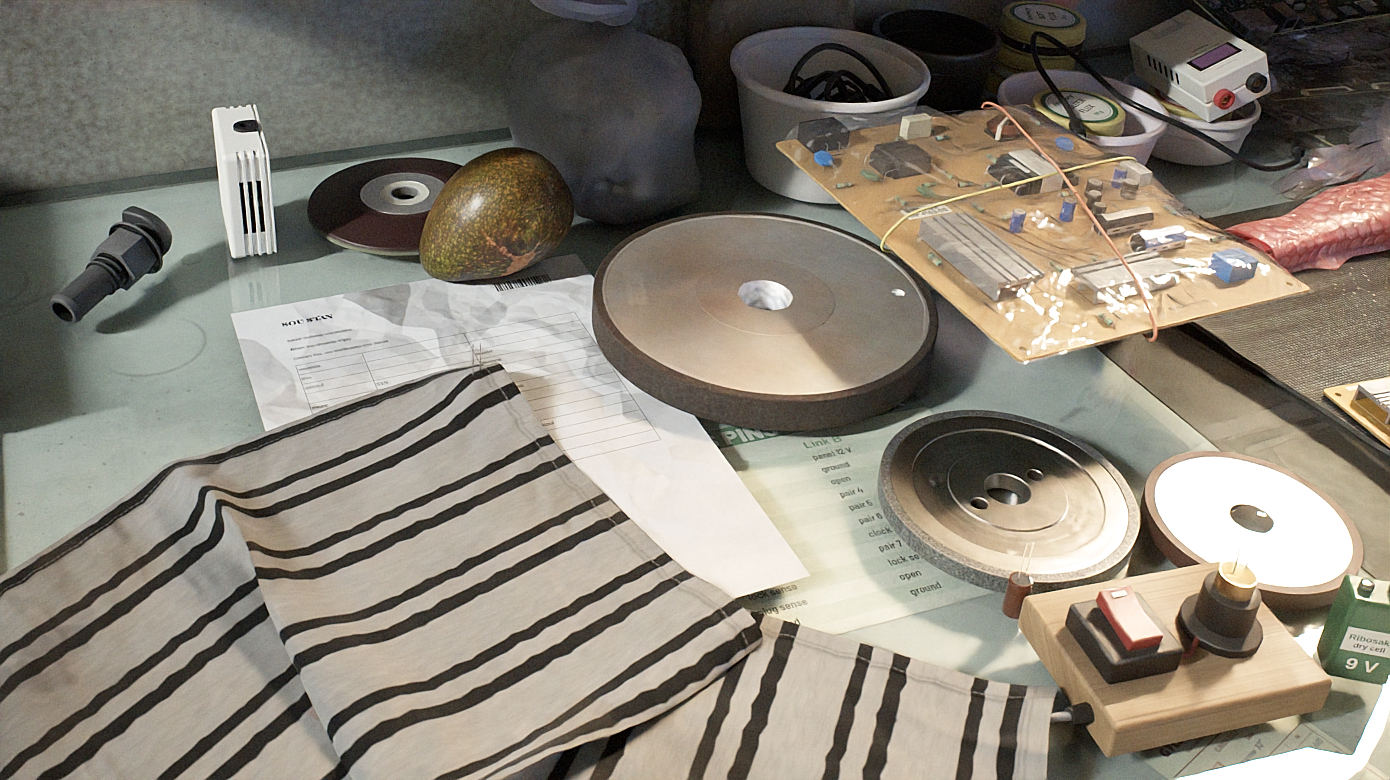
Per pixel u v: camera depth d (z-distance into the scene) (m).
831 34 0.992
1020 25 1.057
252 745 0.517
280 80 0.919
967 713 0.551
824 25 1.012
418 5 0.936
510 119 0.898
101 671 0.543
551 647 0.569
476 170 0.789
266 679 0.545
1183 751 0.557
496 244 0.781
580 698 0.541
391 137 0.974
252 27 0.894
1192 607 0.578
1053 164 0.803
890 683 0.563
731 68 0.926
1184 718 0.536
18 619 0.563
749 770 0.522
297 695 0.539
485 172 0.784
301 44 0.914
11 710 0.523
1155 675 0.551
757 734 0.537
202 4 0.874
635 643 0.567
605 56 0.859
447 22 0.951
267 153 0.795
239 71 0.905
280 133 0.937
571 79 0.861
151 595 0.580
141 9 0.859
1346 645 0.573
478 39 0.967
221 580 0.590
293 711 0.532
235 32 0.891
